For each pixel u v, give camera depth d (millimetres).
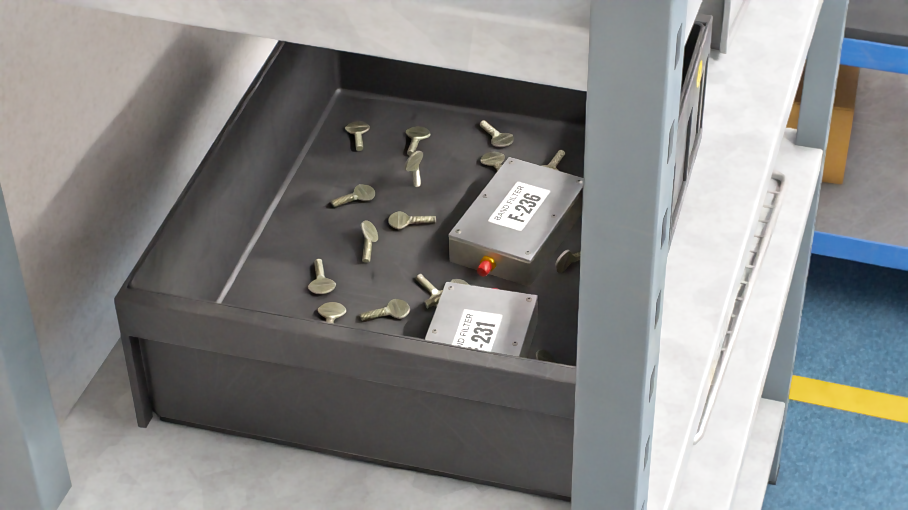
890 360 2604
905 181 2620
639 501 910
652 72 729
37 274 1177
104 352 1302
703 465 1671
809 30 1485
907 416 2515
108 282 1286
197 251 1165
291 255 1253
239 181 1222
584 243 799
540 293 1217
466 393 1025
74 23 1161
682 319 1210
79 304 1247
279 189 1307
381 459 1102
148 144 1308
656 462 1109
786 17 1497
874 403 2536
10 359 993
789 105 1422
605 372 847
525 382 1005
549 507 1082
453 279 1218
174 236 1121
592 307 823
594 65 735
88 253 1245
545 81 751
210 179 1167
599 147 762
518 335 1148
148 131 1304
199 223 1160
